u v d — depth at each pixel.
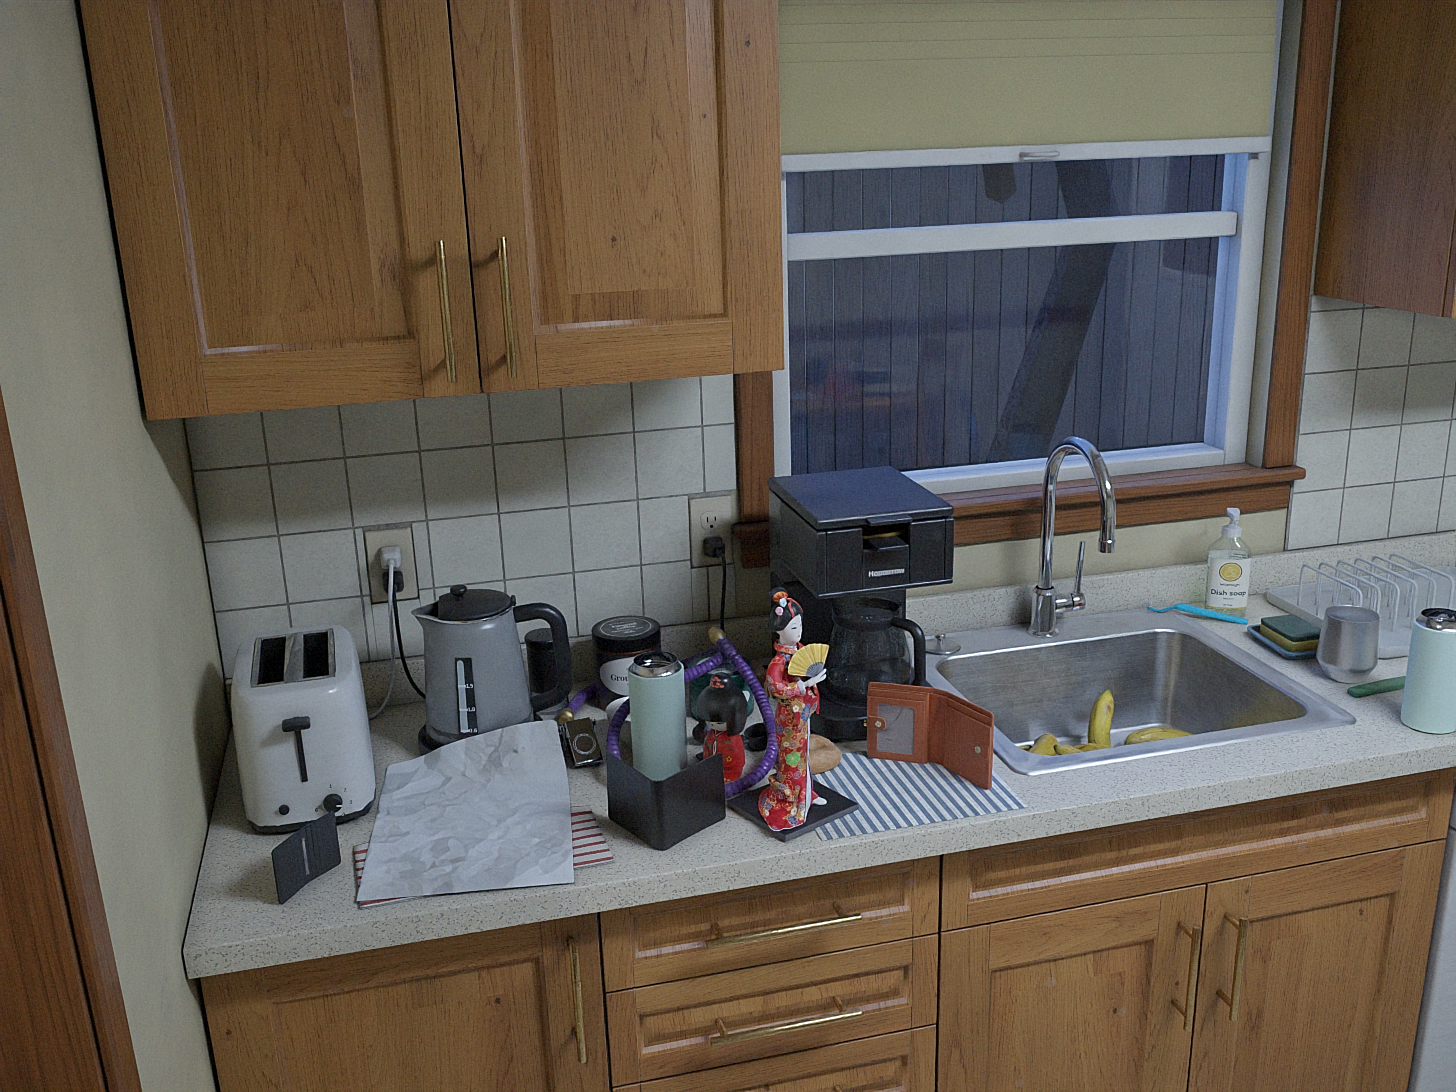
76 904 1.054
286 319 1.609
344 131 1.563
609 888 1.592
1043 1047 1.891
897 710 1.834
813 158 2.042
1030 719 2.265
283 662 1.874
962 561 2.291
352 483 1.995
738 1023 1.755
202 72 1.509
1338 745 1.861
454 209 1.617
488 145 1.606
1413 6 2.014
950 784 1.789
